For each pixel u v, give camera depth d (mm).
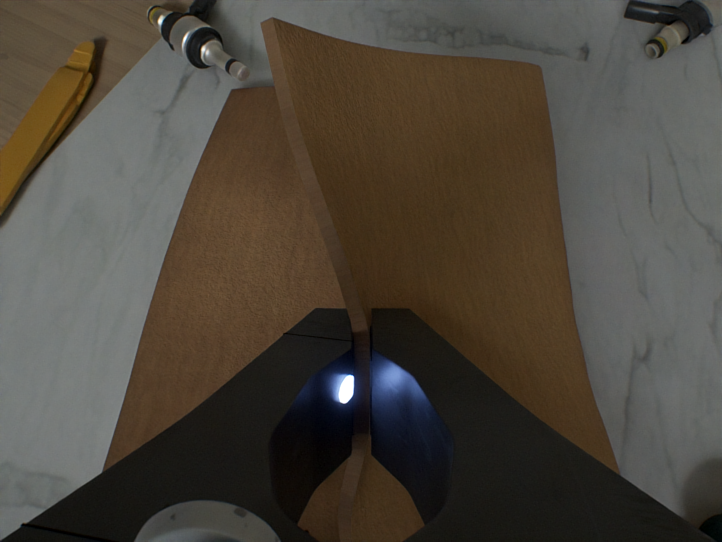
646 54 307
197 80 296
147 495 78
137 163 276
